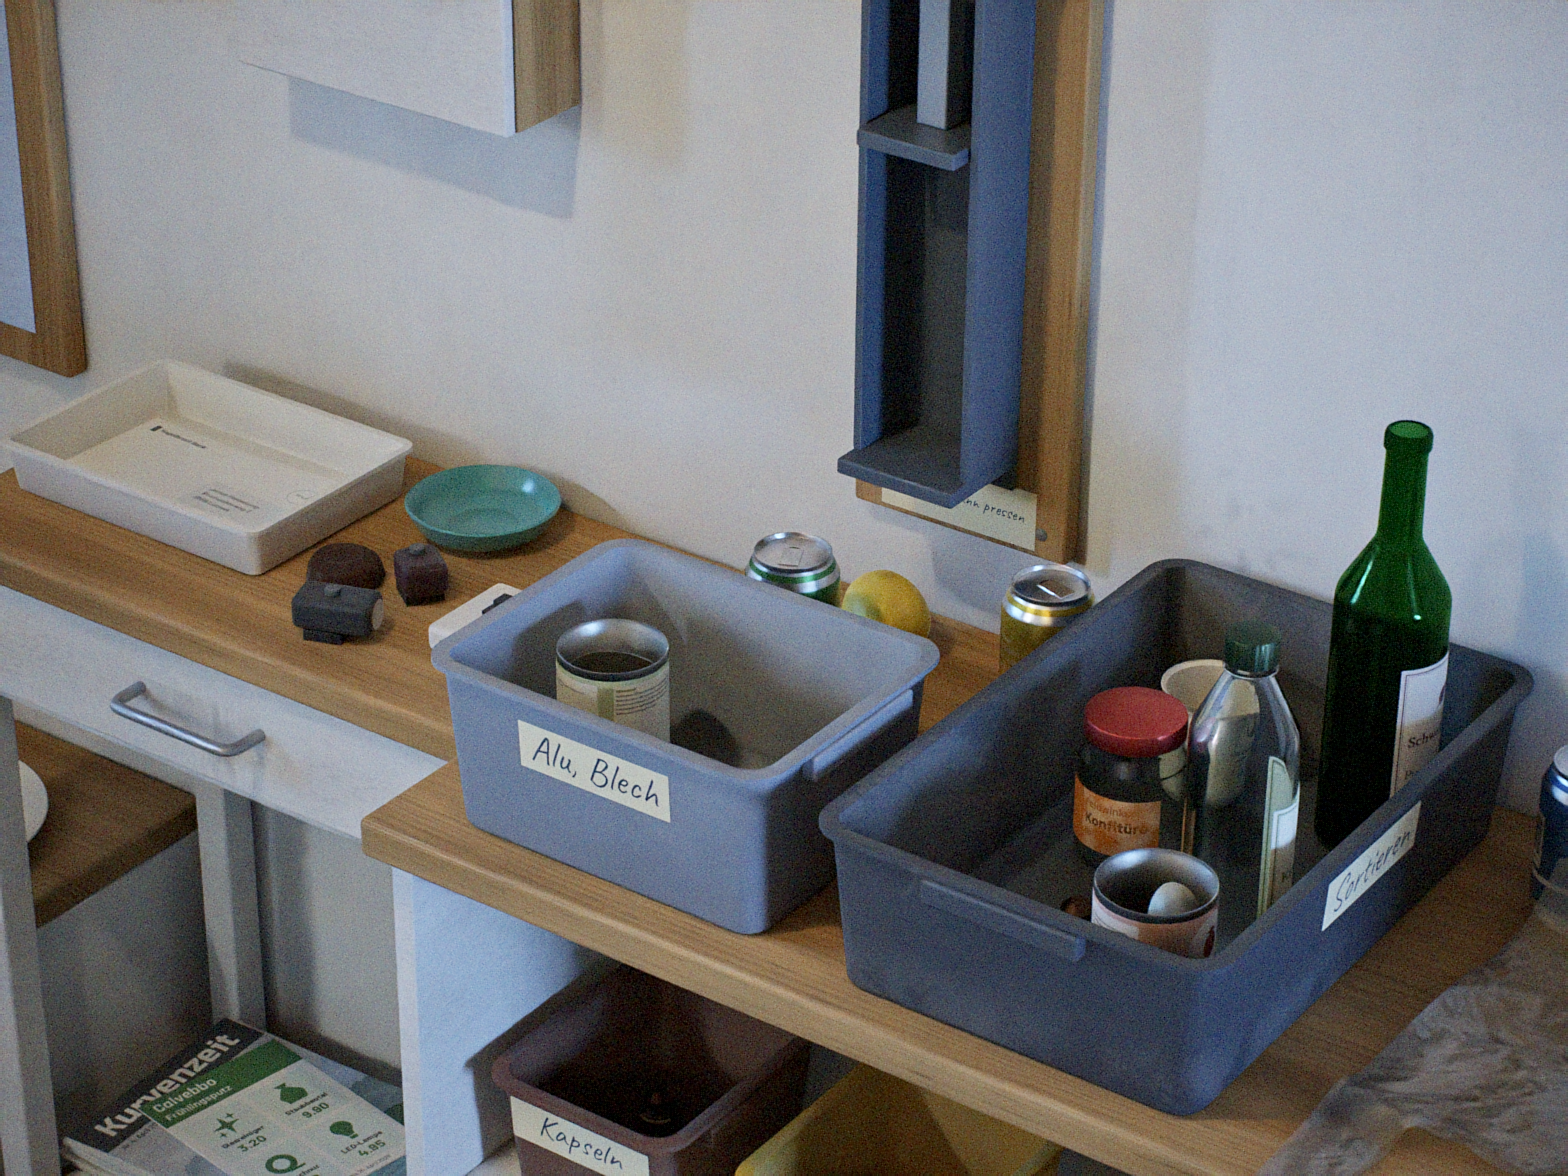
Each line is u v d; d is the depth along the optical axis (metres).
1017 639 2.600
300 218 3.042
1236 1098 2.284
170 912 3.411
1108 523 2.686
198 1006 3.485
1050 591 2.599
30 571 2.898
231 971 3.411
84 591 2.870
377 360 3.055
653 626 2.628
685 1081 2.827
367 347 3.056
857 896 2.336
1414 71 2.401
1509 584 2.511
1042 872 2.490
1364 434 2.531
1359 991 2.383
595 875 2.485
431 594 2.840
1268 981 2.280
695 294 2.828
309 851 3.352
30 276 3.225
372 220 2.996
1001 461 2.668
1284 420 2.564
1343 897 2.337
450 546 2.902
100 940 3.341
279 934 3.423
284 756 2.828
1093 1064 2.282
